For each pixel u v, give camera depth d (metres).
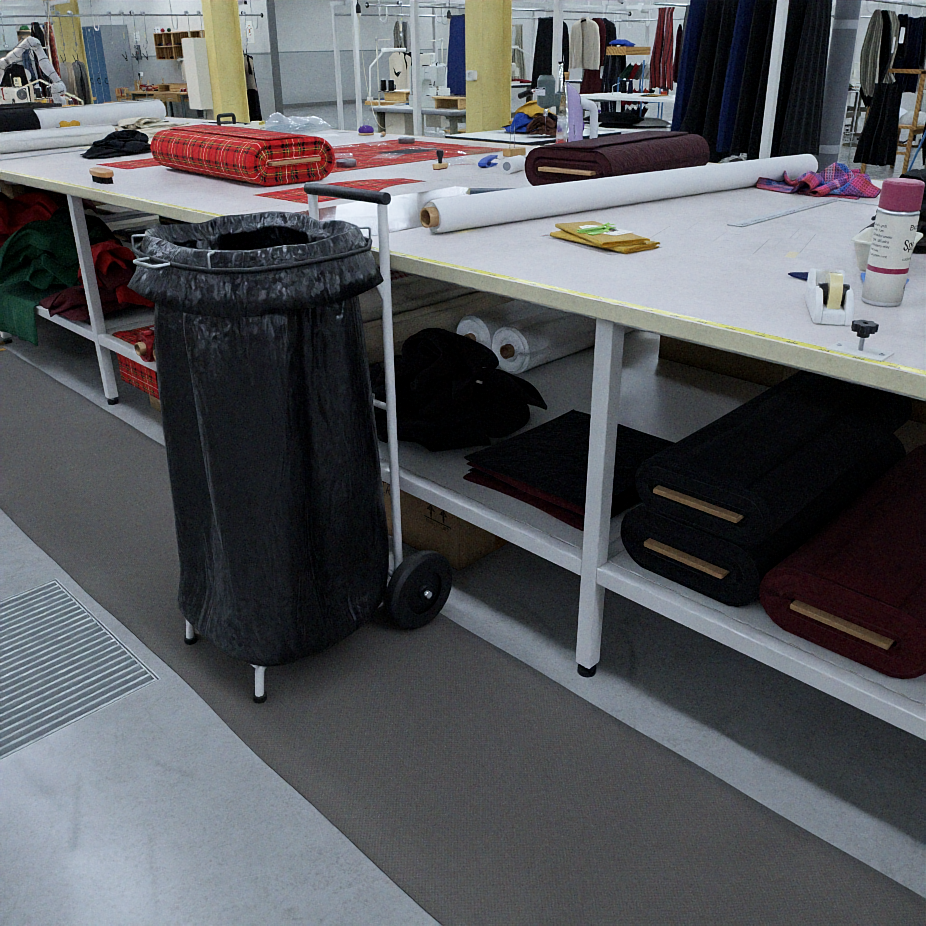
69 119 4.926
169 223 4.498
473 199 2.013
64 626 2.166
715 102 5.551
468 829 1.577
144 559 2.424
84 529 2.578
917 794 1.635
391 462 2.008
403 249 1.858
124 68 15.127
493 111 6.122
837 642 1.542
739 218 2.163
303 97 21.101
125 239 4.918
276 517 1.710
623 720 1.837
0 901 1.442
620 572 1.809
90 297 3.292
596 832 1.566
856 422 1.853
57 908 1.432
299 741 1.783
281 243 1.901
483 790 1.660
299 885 1.477
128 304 3.542
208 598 1.930
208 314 1.544
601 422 1.688
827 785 1.662
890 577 1.515
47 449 3.098
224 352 1.600
